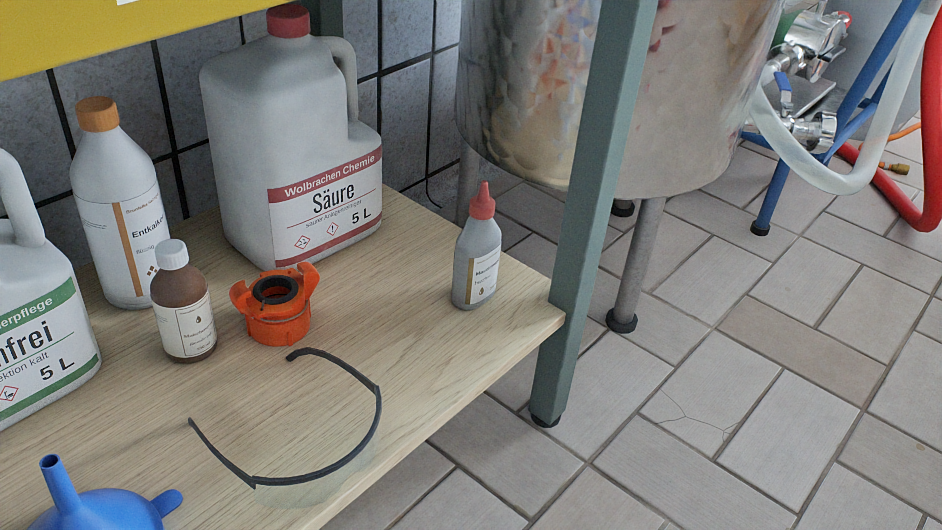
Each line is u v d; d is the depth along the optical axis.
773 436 1.094
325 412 0.791
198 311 0.792
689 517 0.979
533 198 1.534
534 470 1.019
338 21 1.027
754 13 0.937
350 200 0.963
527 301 0.950
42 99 0.844
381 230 1.044
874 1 1.638
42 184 0.889
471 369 0.853
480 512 0.963
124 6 0.327
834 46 1.431
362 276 0.965
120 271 0.846
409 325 0.901
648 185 1.047
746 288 1.357
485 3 0.999
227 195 0.930
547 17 0.932
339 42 0.907
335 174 0.921
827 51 1.407
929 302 1.366
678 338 1.242
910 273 1.427
